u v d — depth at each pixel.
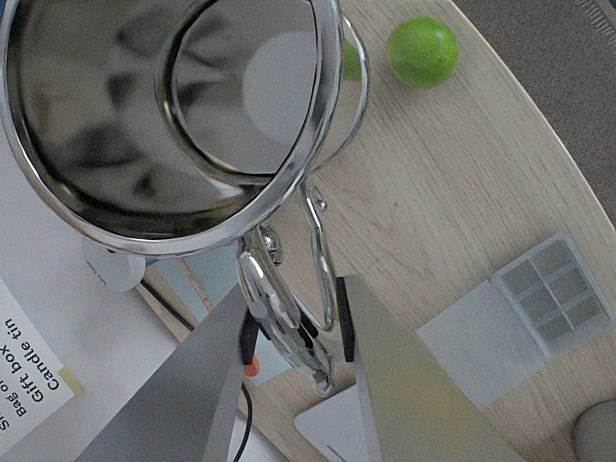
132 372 0.467
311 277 0.422
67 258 0.483
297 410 0.496
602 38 0.826
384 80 0.333
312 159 0.079
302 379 0.474
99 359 0.443
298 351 0.091
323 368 0.098
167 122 0.174
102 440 0.054
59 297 0.445
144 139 0.149
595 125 0.905
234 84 0.171
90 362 0.432
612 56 0.831
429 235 0.366
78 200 0.094
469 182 0.338
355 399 0.436
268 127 0.176
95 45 0.114
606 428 0.323
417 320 0.398
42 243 0.464
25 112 0.088
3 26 0.076
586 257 0.322
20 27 0.079
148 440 0.055
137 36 0.137
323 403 0.454
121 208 0.104
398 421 0.059
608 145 0.908
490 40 0.930
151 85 0.162
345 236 0.394
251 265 0.088
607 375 0.347
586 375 0.355
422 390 0.066
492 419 0.408
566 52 0.872
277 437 0.528
